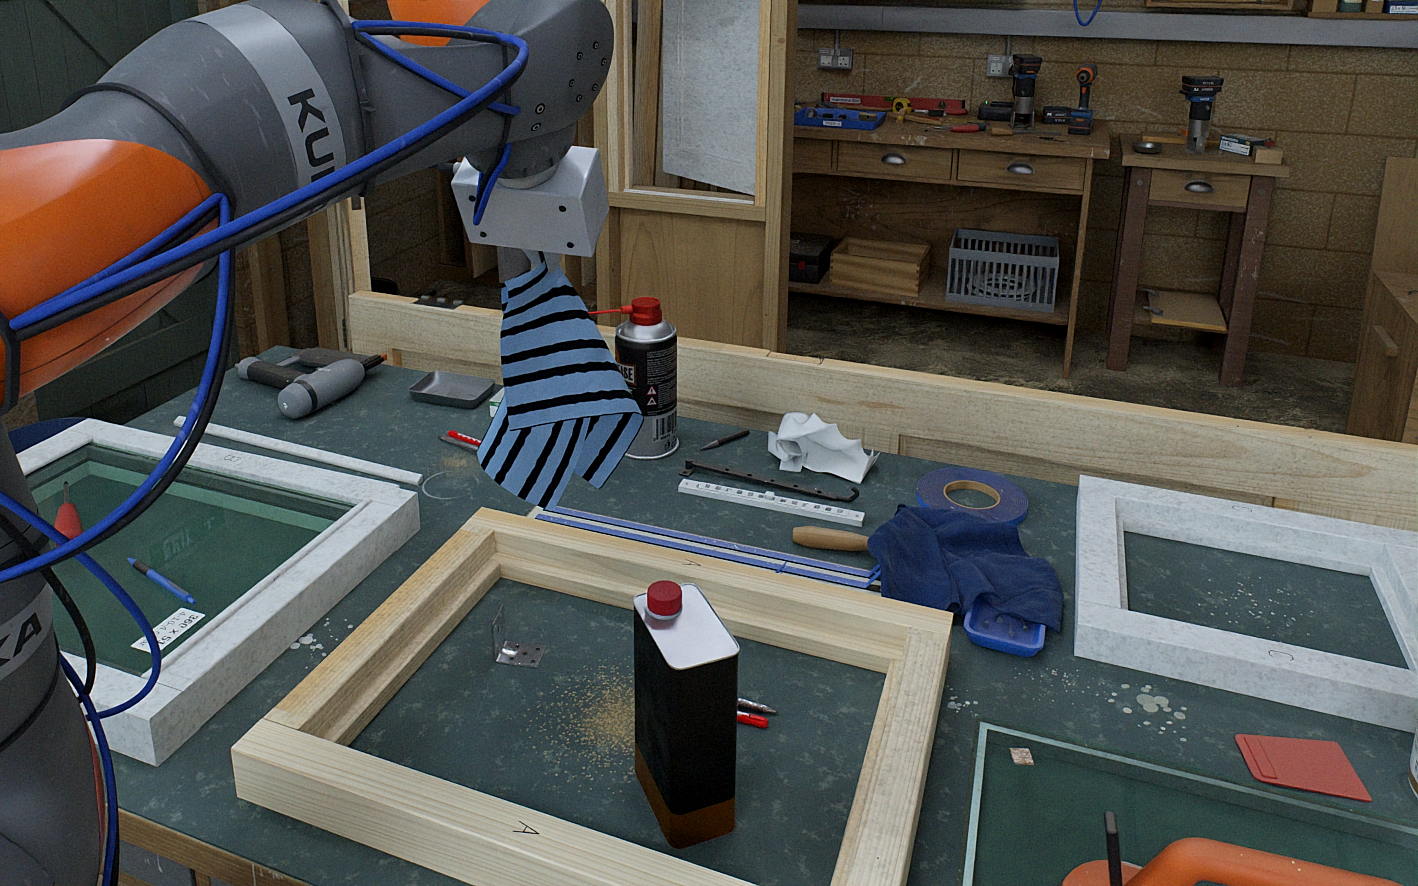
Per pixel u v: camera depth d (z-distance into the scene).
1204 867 0.773
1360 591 1.281
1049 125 4.049
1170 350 4.189
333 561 1.251
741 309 3.249
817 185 4.624
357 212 2.900
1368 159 3.870
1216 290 4.179
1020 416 1.768
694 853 0.922
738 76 3.124
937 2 4.295
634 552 1.267
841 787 0.992
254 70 0.580
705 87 3.243
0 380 0.459
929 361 4.091
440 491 1.515
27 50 3.072
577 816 0.961
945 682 1.129
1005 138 3.805
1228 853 0.774
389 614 1.154
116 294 0.432
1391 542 1.305
